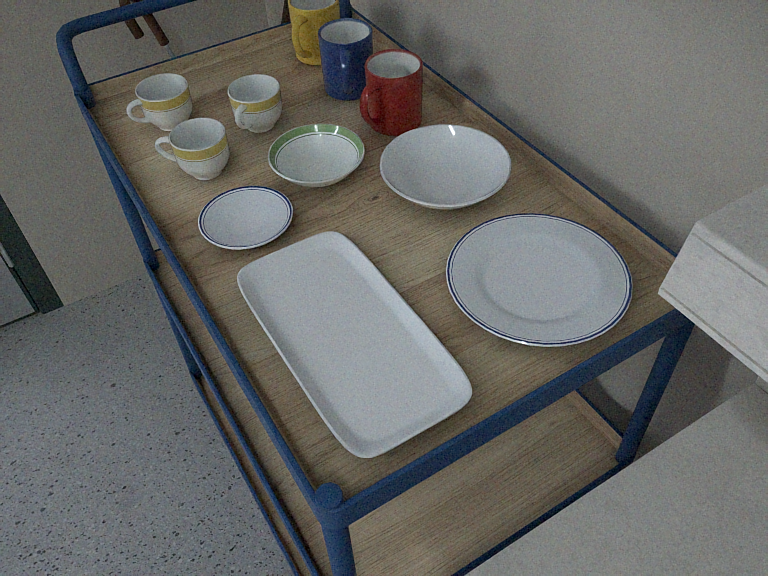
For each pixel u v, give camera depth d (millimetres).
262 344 766
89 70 1630
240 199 913
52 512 1583
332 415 686
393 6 1222
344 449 675
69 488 1621
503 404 703
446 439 678
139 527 1551
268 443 1096
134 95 1116
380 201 921
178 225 903
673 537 667
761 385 775
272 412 706
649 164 854
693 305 334
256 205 908
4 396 1802
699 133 771
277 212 894
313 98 1093
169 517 1565
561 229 850
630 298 768
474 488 1034
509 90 1035
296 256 841
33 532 1553
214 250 869
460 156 950
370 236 876
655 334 750
